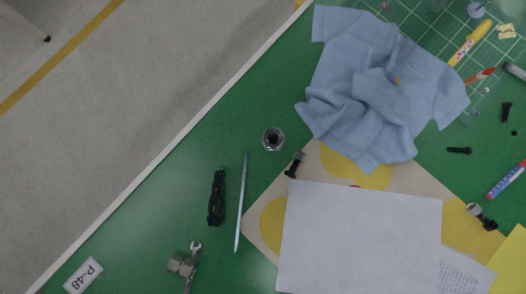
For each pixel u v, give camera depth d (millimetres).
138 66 1460
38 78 1454
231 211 575
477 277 546
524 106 601
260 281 556
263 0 1506
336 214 569
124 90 1443
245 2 1505
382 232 563
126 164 1391
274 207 572
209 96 1435
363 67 592
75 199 1369
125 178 1381
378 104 555
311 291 549
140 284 557
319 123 592
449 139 592
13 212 1363
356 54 606
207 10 1500
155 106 1430
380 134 587
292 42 624
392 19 627
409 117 586
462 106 595
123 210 576
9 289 1316
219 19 1493
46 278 565
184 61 1462
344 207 570
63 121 1422
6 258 1334
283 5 1501
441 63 604
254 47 1470
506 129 594
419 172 580
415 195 574
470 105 599
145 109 1428
